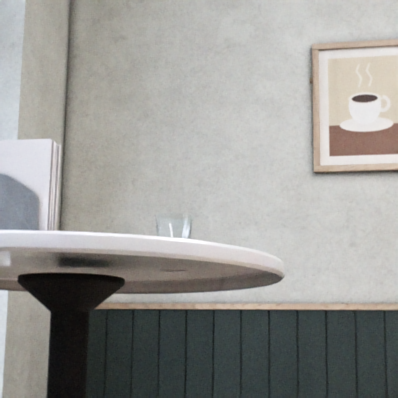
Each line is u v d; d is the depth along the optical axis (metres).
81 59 3.552
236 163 3.326
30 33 3.153
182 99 3.425
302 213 3.233
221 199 3.308
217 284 1.358
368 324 3.089
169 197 3.352
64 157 3.477
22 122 3.055
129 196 3.386
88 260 1.126
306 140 3.288
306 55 3.359
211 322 3.205
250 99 3.368
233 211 3.289
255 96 3.366
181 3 3.513
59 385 1.094
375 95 3.258
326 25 3.367
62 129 3.476
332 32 3.356
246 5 3.453
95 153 3.453
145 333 3.247
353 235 3.178
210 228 3.293
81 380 1.106
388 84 3.257
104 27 3.561
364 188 3.206
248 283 1.296
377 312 3.091
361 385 3.051
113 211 3.387
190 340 3.207
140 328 3.255
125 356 3.244
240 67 3.404
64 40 3.526
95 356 3.268
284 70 3.364
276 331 3.150
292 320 3.146
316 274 3.176
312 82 3.307
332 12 3.373
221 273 1.275
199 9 3.491
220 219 3.293
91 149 3.460
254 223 3.263
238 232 3.268
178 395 3.174
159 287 1.423
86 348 1.122
